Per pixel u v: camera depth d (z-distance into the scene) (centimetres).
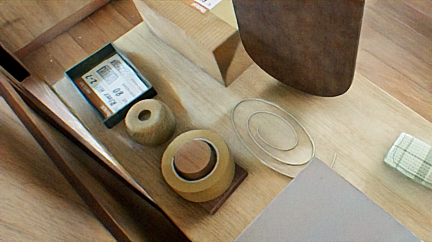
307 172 48.9
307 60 69.7
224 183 65.1
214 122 75.8
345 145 73.5
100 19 195.0
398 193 68.8
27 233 27.7
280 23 64.4
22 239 26.2
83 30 191.1
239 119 76.2
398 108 77.8
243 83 80.5
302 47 67.2
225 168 63.8
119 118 74.7
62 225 35.9
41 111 76.7
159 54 84.3
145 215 92.0
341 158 72.2
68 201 44.7
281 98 78.7
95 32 190.5
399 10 199.1
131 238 50.1
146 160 71.5
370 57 183.4
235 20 73.5
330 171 49.0
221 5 75.5
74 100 78.0
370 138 74.3
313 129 75.2
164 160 64.4
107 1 200.2
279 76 78.5
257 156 71.9
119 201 75.6
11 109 58.8
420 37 190.0
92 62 81.6
